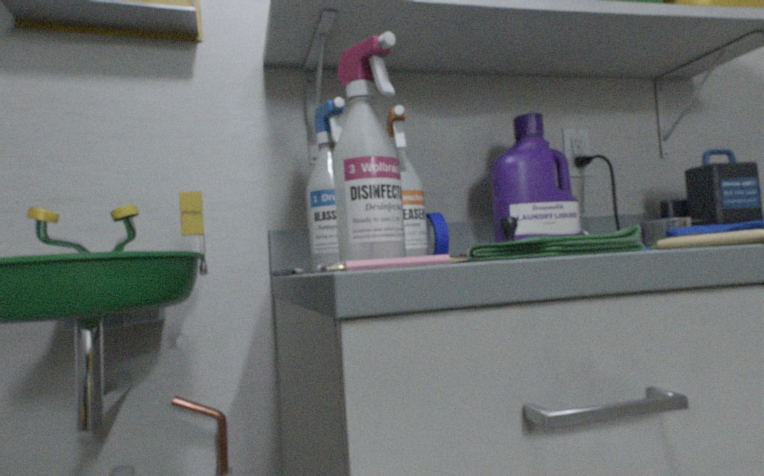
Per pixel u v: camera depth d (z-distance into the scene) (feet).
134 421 3.026
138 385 3.045
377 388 1.399
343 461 1.422
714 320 1.714
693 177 3.632
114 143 3.112
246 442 3.178
